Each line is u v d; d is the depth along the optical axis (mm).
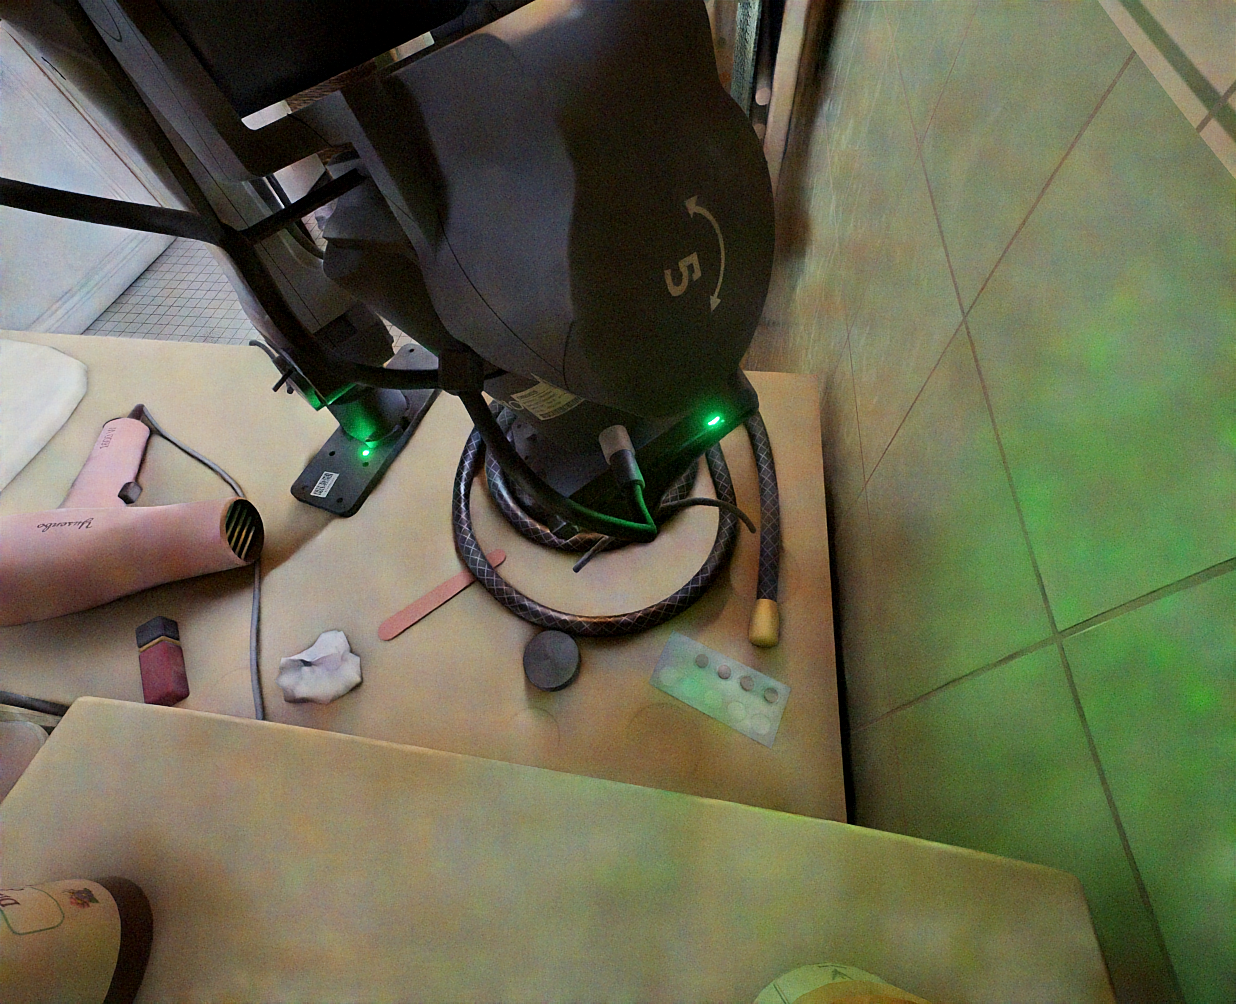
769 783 338
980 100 258
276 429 539
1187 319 139
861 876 146
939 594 253
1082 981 133
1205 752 127
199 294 2100
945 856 147
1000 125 238
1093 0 189
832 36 653
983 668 213
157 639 409
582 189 77
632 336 93
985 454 223
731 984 137
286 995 144
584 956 142
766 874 148
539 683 370
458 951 145
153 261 2248
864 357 404
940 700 245
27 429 549
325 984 145
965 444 240
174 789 173
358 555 452
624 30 75
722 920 143
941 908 141
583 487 203
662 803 158
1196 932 128
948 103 294
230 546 426
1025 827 183
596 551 310
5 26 251
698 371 109
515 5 105
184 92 102
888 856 147
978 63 265
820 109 685
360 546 457
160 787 174
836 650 415
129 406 575
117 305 2102
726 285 106
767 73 713
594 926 145
